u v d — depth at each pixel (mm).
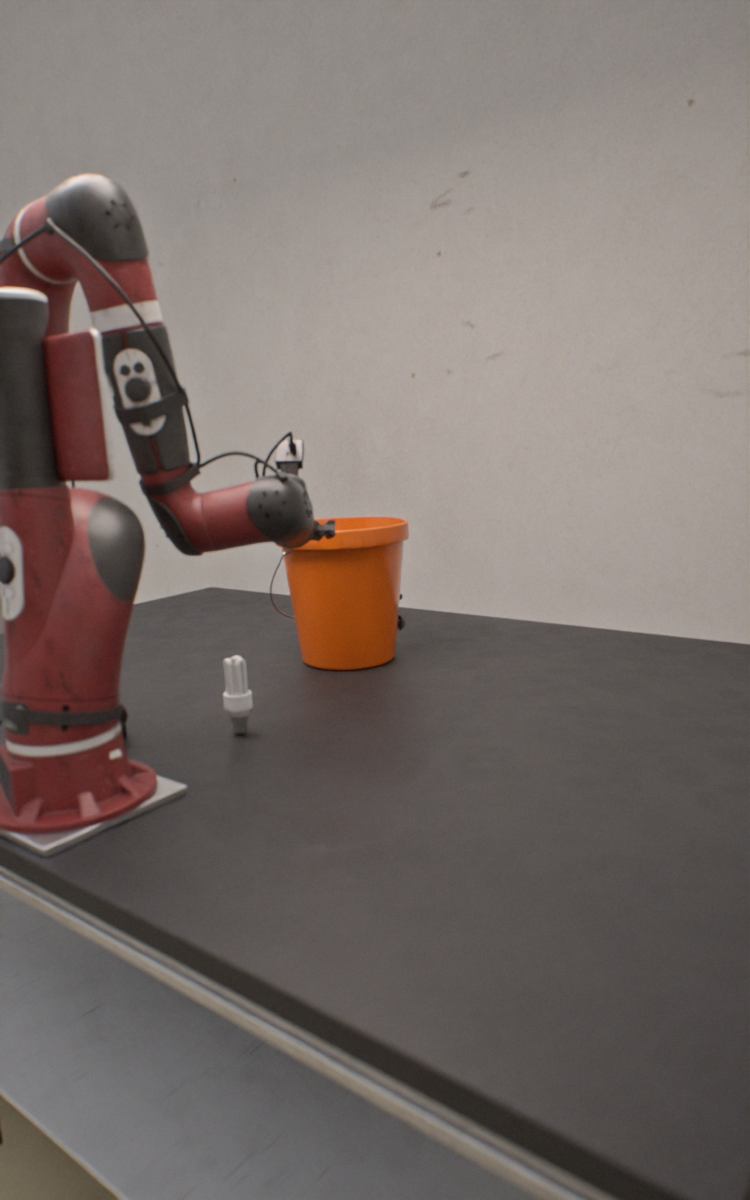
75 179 1013
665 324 1782
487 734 1232
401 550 1611
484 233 1988
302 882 848
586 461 1946
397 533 1560
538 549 2063
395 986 681
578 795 1014
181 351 2687
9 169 3042
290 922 779
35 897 957
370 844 920
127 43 2567
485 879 836
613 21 1727
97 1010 1406
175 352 2705
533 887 817
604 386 1886
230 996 766
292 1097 1198
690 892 794
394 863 876
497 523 2118
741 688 1379
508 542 2110
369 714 1348
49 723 970
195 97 2445
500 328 2010
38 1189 1340
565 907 780
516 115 1887
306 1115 1165
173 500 1124
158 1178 1078
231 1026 1351
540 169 1878
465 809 992
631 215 1780
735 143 1637
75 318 2979
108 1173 1089
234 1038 1323
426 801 1019
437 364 2133
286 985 690
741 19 1591
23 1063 1294
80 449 930
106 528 1004
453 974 692
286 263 2362
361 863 880
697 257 1718
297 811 1011
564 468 1982
